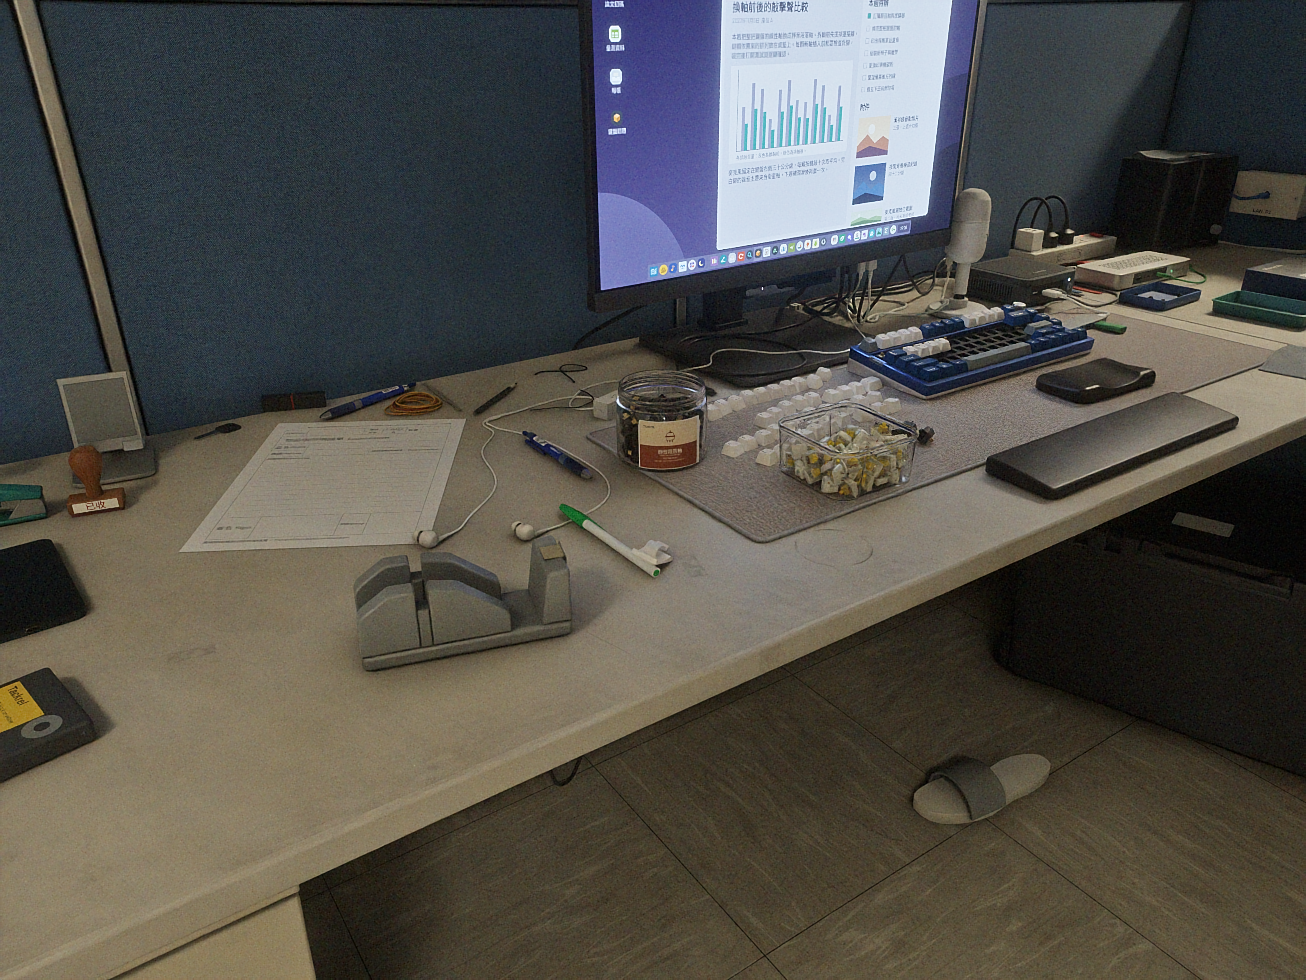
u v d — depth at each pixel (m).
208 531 0.884
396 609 0.675
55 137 0.974
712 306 1.400
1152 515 1.686
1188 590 1.627
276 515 0.912
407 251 1.212
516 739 0.627
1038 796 1.613
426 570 0.717
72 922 0.506
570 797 1.614
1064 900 1.427
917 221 1.385
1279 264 1.583
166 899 0.518
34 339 1.024
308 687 0.678
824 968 1.325
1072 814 1.577
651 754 1.706
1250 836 1.538
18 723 0.622
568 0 1.217
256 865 0.537
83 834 0.560
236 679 0.687
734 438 1.066
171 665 0.703
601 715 0.648
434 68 1.155
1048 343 1.274
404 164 1.174
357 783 0.593
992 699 1.840
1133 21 1.846
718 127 1.133
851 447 0.962
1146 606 1.679
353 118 1.124
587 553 0.844
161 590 0.795
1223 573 1.575
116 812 0.574
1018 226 1.867
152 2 0.987
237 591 0.792
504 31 1.187
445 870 1.479
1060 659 1.810
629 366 1.299
